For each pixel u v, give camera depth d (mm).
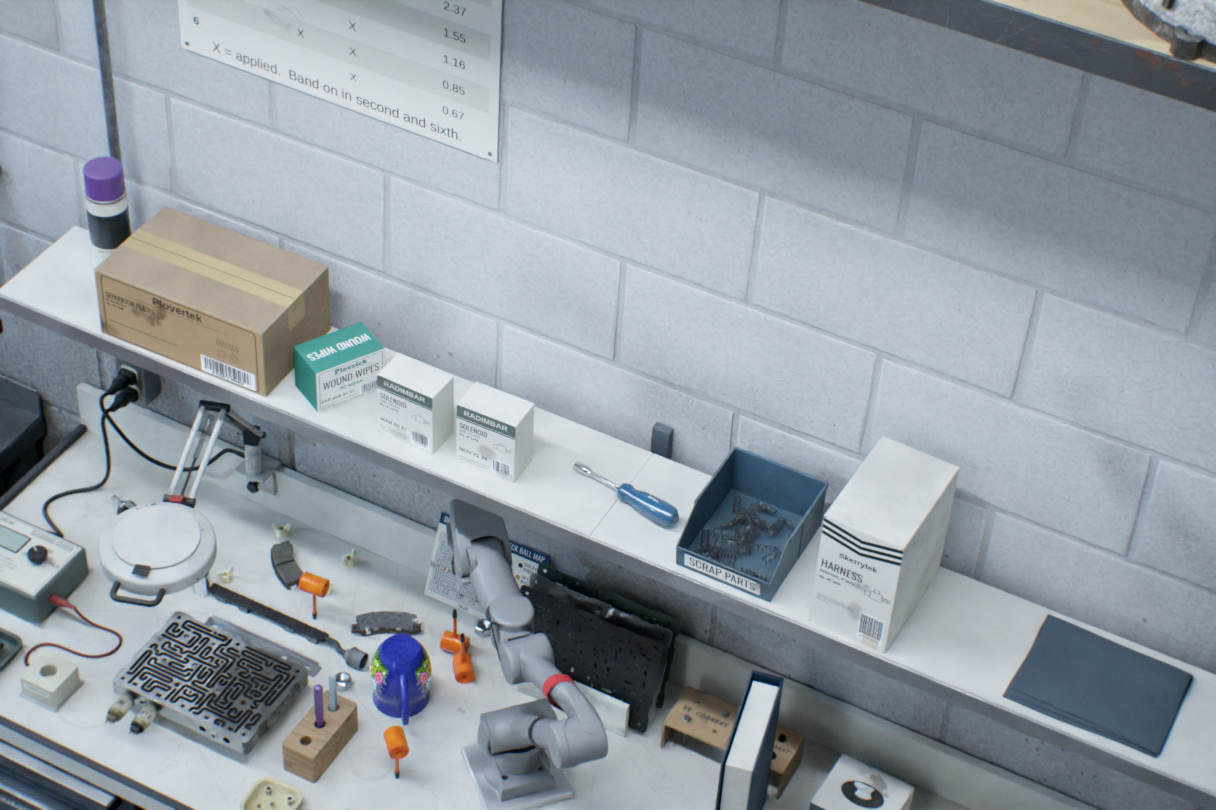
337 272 3714
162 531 3508
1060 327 3089
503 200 3449
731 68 3103
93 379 4193
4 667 3817
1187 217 2897
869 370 3294
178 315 3580
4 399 4333
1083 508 3251
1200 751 3153
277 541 4064
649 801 3673
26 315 3739
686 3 3076
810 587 3349
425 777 3688
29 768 3725
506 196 3442
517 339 3603
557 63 3242
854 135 3069
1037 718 3183
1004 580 3404
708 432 3520
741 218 3245
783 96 3088
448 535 3679
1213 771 3128
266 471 4043
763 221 3229
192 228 3699
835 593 3239
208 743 3718
